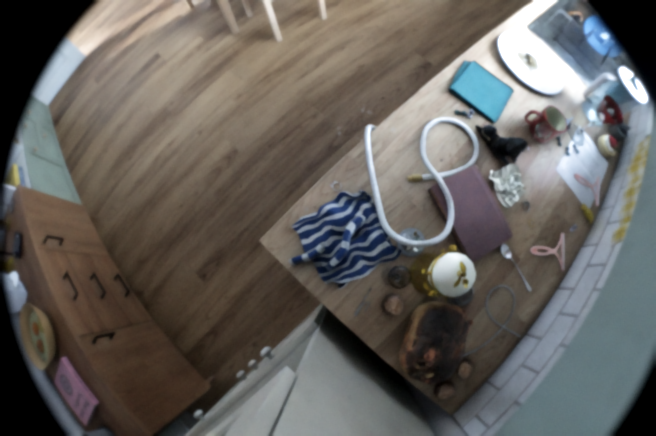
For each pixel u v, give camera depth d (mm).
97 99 1733
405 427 482
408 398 755
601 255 541
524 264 658
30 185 1036
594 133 702
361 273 640
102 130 1692
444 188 636
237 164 1636
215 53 1738
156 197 1621
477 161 687
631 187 450
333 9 1773
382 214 646
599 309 102
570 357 99
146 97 1711
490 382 605
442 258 502
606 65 726
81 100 1743
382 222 641
